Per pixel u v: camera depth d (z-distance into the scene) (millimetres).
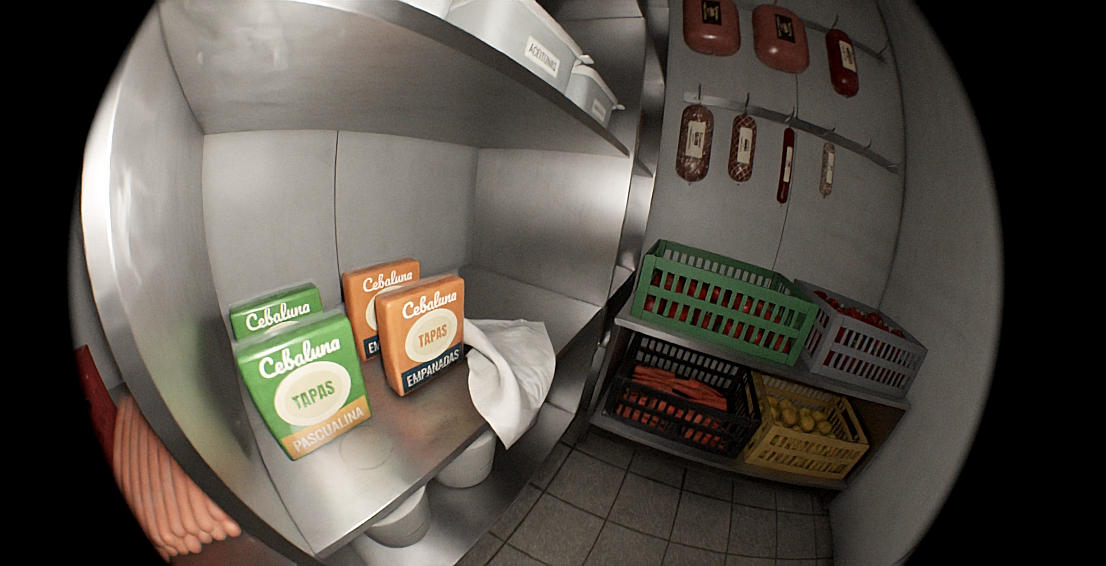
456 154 723
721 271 911
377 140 507
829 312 440
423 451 250
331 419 219
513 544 481
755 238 816
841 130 509
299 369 185
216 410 96
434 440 268
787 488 518
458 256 855
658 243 868
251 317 199
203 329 136
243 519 53
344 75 154
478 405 333
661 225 996
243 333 191
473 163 792
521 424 341
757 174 759
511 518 556
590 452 804
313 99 198
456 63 158
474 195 839
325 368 210
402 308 291
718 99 732
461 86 212
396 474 214
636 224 1010
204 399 81
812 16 377
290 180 369
